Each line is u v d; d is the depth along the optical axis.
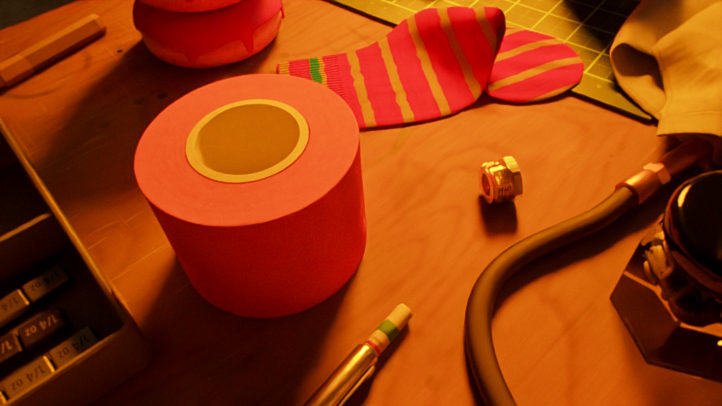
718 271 0.176
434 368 0.225
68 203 0.295
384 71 0.355
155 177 0.211
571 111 0.326
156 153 0.220
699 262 0.180
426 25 0.361
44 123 0.340
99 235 0.279
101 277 0.226
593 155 0.301
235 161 0.255
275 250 0.208
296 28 0.399
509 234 0.268
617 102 0.325
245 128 0.245
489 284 0.237
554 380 0.220
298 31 0.396
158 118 0.235
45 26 0.415
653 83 0.331
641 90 0.326
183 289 0.256
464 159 0.303
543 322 0.237
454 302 0.245
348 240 0.236
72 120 0.341
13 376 0.222
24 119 0.343
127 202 0.293
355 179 0.221
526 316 0.239
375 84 0.346
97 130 0.333
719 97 0.281
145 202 0.293
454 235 0.269
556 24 0.382
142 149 0.222
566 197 0.282
